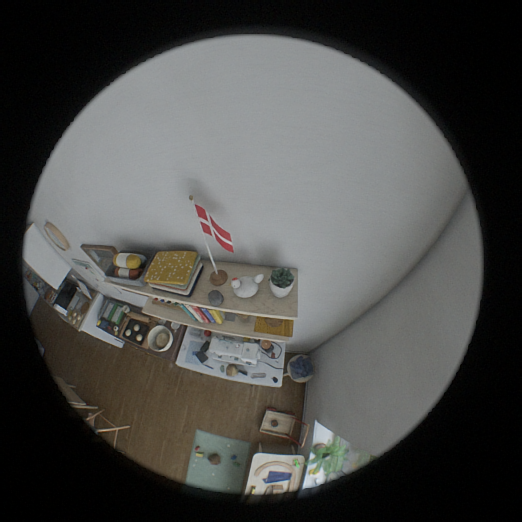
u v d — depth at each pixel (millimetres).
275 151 312
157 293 566
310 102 216
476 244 190
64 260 1113
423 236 374
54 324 2041
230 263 645
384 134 218
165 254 578
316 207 404
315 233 472
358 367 762
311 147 289
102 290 1540
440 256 345
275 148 306
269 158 327
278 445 1216
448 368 214
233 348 1131
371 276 577
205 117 264
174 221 521
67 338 1908
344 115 218
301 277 657
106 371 1688
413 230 372
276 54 146
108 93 177
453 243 285
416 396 293
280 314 502
